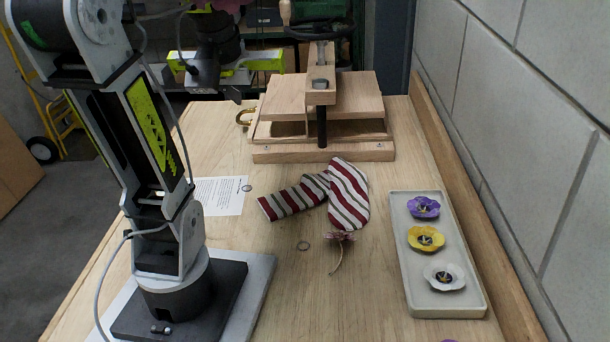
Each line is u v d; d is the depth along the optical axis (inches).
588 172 14.64
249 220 28.95
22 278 72.99
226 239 27.48
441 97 33.98
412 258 24.63
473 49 26.15
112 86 13.91
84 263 75.24
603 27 13.68
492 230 23.01
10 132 92.33
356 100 34.94
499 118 22.31
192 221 20.36
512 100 20.67
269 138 34.95
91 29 12.50
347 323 21.74
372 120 36.98
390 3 75.20
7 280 72.79
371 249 26.05
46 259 76.59
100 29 12.89
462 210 26.79
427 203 28.10
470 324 21.32
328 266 25.07
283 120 33.97
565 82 15.96
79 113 15.60
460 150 29.23
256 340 21.20
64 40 12.50
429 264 23.49
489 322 21.36
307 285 23.96
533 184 18.68
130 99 14.59
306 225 28.22
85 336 21.91
